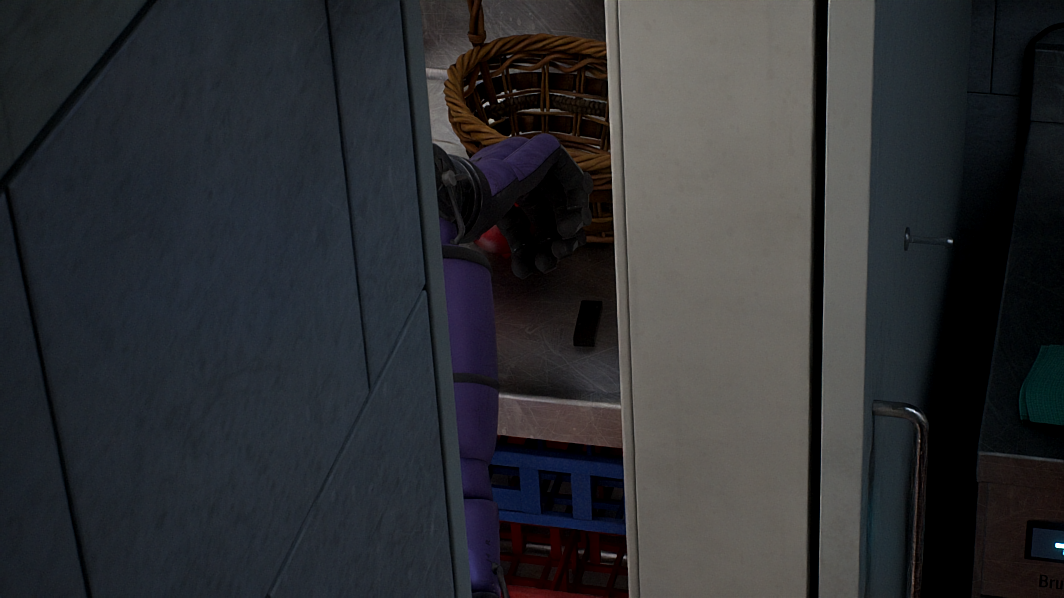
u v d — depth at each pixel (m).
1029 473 2.439
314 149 0.722
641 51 1.864
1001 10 2.936
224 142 0.649
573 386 2.568
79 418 0.573
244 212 0.668
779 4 1.813
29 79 0.536
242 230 0.668
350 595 0.798
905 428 2.452
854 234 1.908
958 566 3.423
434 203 0.850
